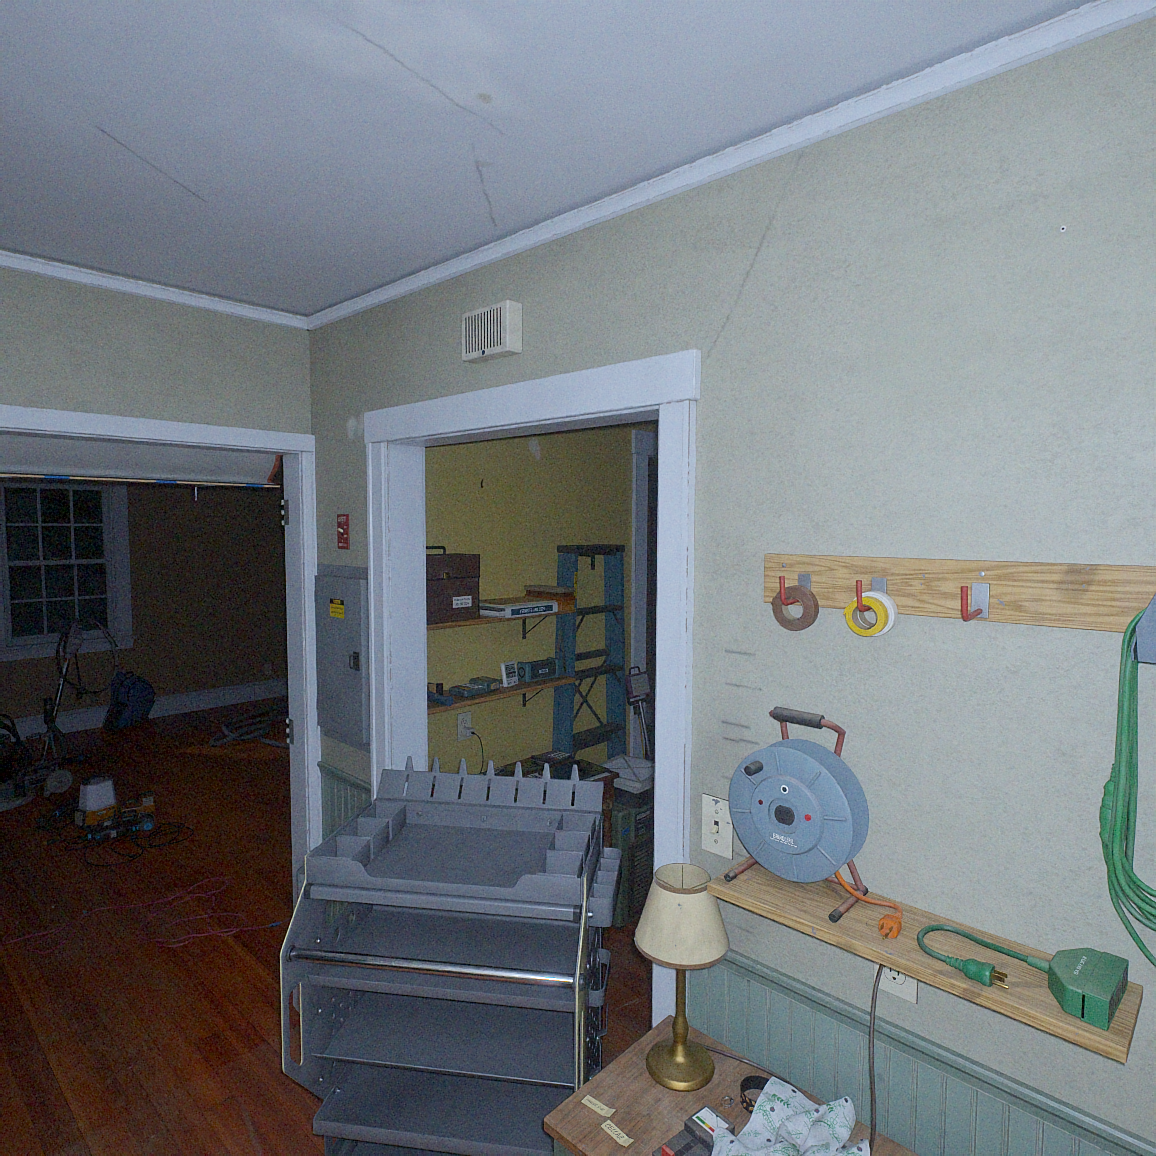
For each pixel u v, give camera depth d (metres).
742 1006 1.425
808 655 1.301
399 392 2.137
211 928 3.215
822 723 1.198
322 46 1.077
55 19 1.023
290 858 3.916
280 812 4.540
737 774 1.277
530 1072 1.715
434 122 1.281
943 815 1.157
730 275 1.374
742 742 1.401
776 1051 1.379
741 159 1.331
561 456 3.408
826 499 1.265
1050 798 1.056
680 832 1.482
